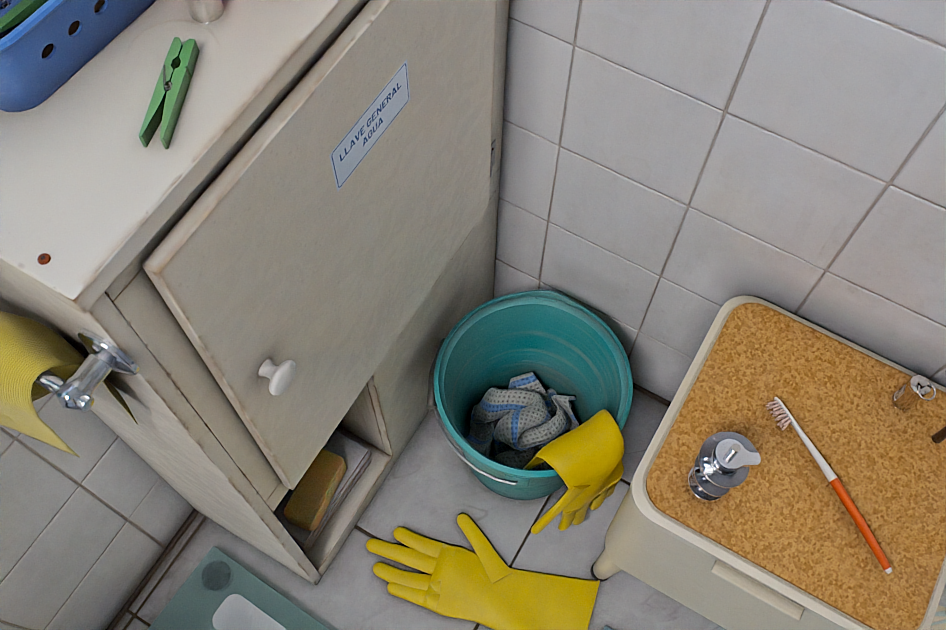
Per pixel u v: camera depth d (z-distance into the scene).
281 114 0.553
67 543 0.995
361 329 0.854
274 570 1.233
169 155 0.502
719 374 0.934
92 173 0.496
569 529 1.262
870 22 0.662
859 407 0.919
